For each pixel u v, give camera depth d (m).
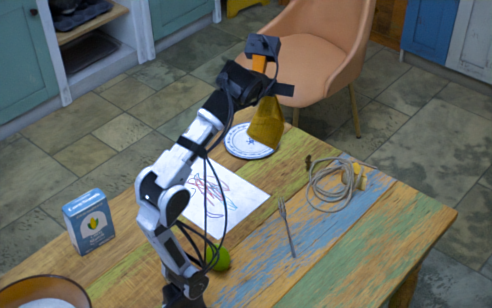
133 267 1.535
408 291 1.821
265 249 1.571
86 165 2.962
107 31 3.670
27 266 1.544
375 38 3.732
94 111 3.282
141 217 1.172
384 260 1.537
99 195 1.516
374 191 1.720
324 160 1.815
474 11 3.090
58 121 3.223
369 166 1.790
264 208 1.678
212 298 1.462
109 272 1.525
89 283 1.502
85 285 1.497
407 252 1.555
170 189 1.120
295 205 1.685
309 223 1.635
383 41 3.702
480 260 2.492
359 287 1.478
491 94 3.295
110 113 3.266
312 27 2.961
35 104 3.142
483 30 3.109
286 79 2.630
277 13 4.040
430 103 3.281
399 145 3.031
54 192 2.828
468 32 3.171
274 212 1.670
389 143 3.044
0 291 1.347
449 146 3.019
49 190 2.839
